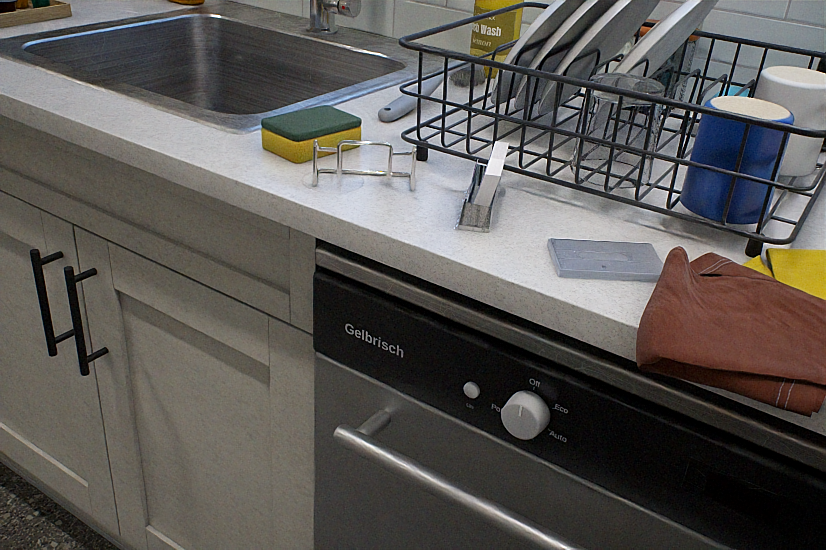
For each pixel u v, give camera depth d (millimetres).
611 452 698
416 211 767
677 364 585
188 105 989
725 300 639
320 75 1343
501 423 758
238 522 1146
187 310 1009
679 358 569
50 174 1087
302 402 945
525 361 716
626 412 674
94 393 1231
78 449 1354
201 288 975
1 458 1715
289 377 942
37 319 1264
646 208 754
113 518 1358
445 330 755
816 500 606
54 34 1244
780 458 621
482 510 737
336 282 816
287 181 810
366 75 1291
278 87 1403
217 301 967
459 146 931
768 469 619
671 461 666
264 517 1102
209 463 1131
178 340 1060
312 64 1346
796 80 811
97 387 1221
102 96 1006
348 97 1055
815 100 808
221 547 1201
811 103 809
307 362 913
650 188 793
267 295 909
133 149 883
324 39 1326
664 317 593
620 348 626
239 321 957
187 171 844
